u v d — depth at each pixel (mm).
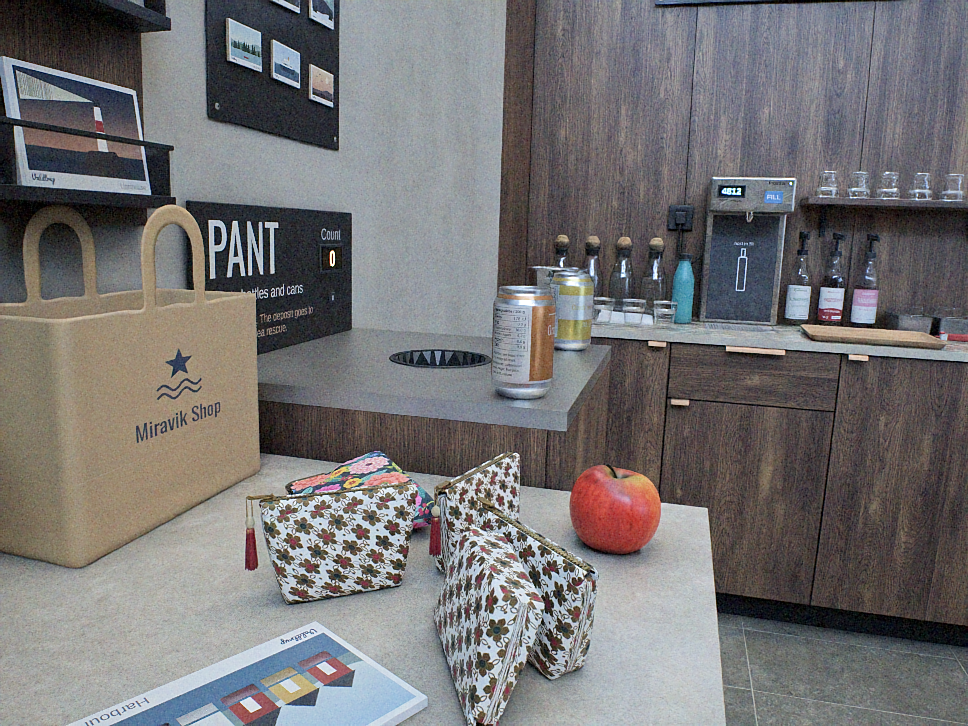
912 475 1964
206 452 647
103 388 521
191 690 372
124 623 444
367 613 468
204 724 346
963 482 1929
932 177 2253
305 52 1030
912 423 1943
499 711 352
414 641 437
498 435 722
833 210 2351
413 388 783
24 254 582
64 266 655
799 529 2073
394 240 1420
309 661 412
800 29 2289
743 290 2346
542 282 2208
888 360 1935
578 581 381
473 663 357
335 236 1145
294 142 1030
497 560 391
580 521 562
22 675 386
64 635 427
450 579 421
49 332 481
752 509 2102
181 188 804
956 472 1930
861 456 1994
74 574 503
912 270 2313
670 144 2460
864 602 2054
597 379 959
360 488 494
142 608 462
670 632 454
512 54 2236
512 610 353
